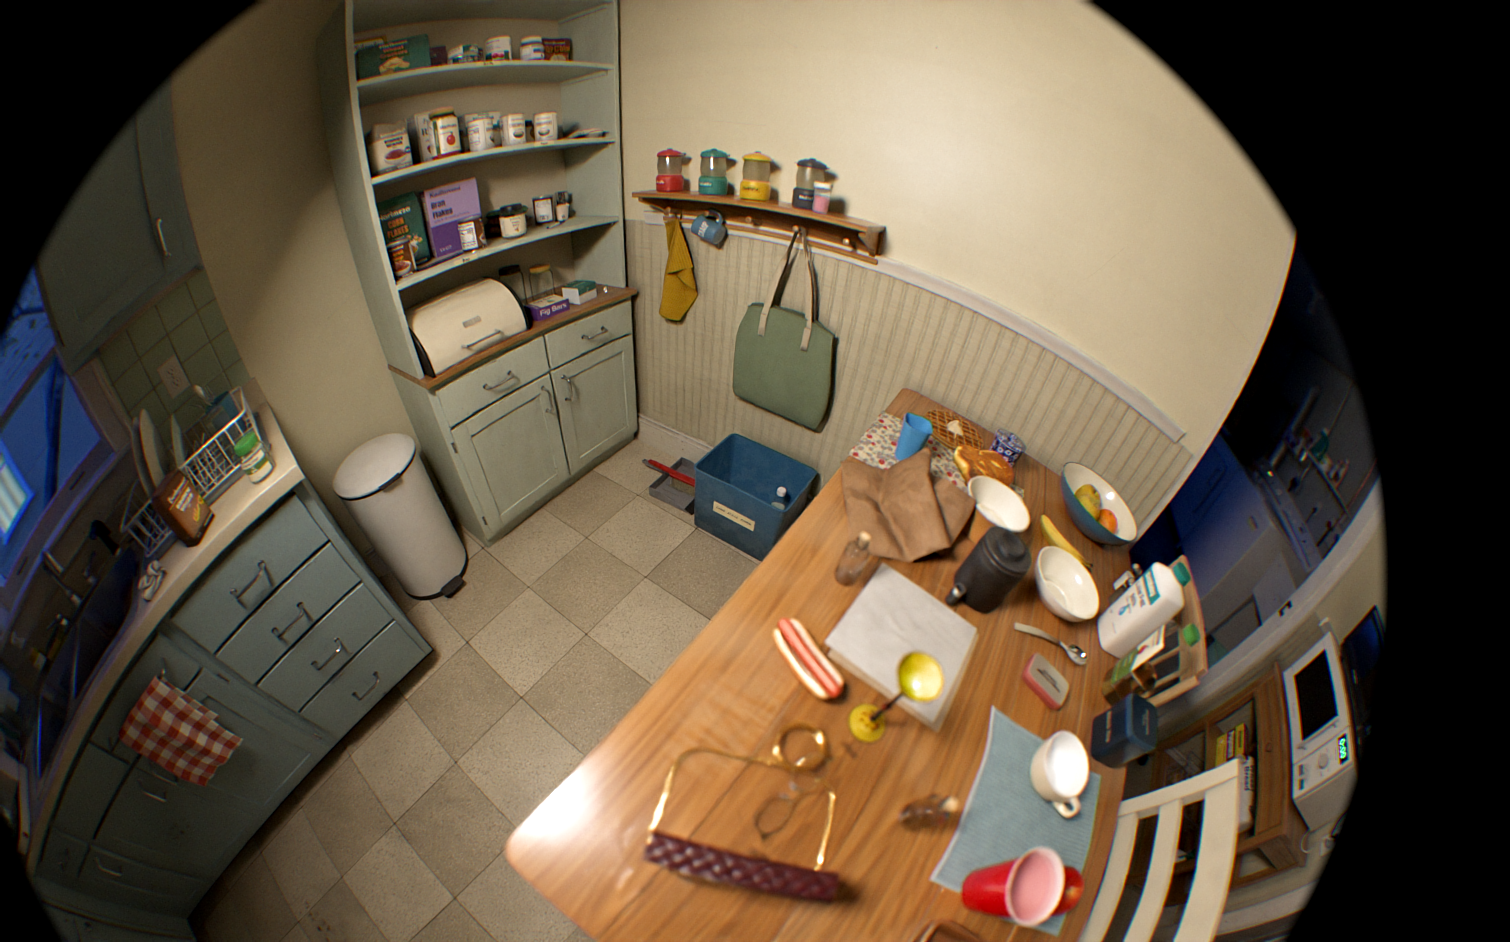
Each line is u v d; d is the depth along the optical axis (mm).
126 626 394
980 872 371
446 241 970
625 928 389
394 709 1270
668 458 2008
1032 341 757
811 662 555
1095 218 414
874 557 706
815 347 1159
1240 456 1071
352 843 977
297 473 651
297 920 762
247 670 710
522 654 1415
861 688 568
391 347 1048
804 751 518
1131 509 777
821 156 753
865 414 1272
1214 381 388
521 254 1287
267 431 742
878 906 391
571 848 445
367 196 591
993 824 432
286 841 925
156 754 448
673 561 1649
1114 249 430
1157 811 369
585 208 1251
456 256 943
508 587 1575
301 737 925
